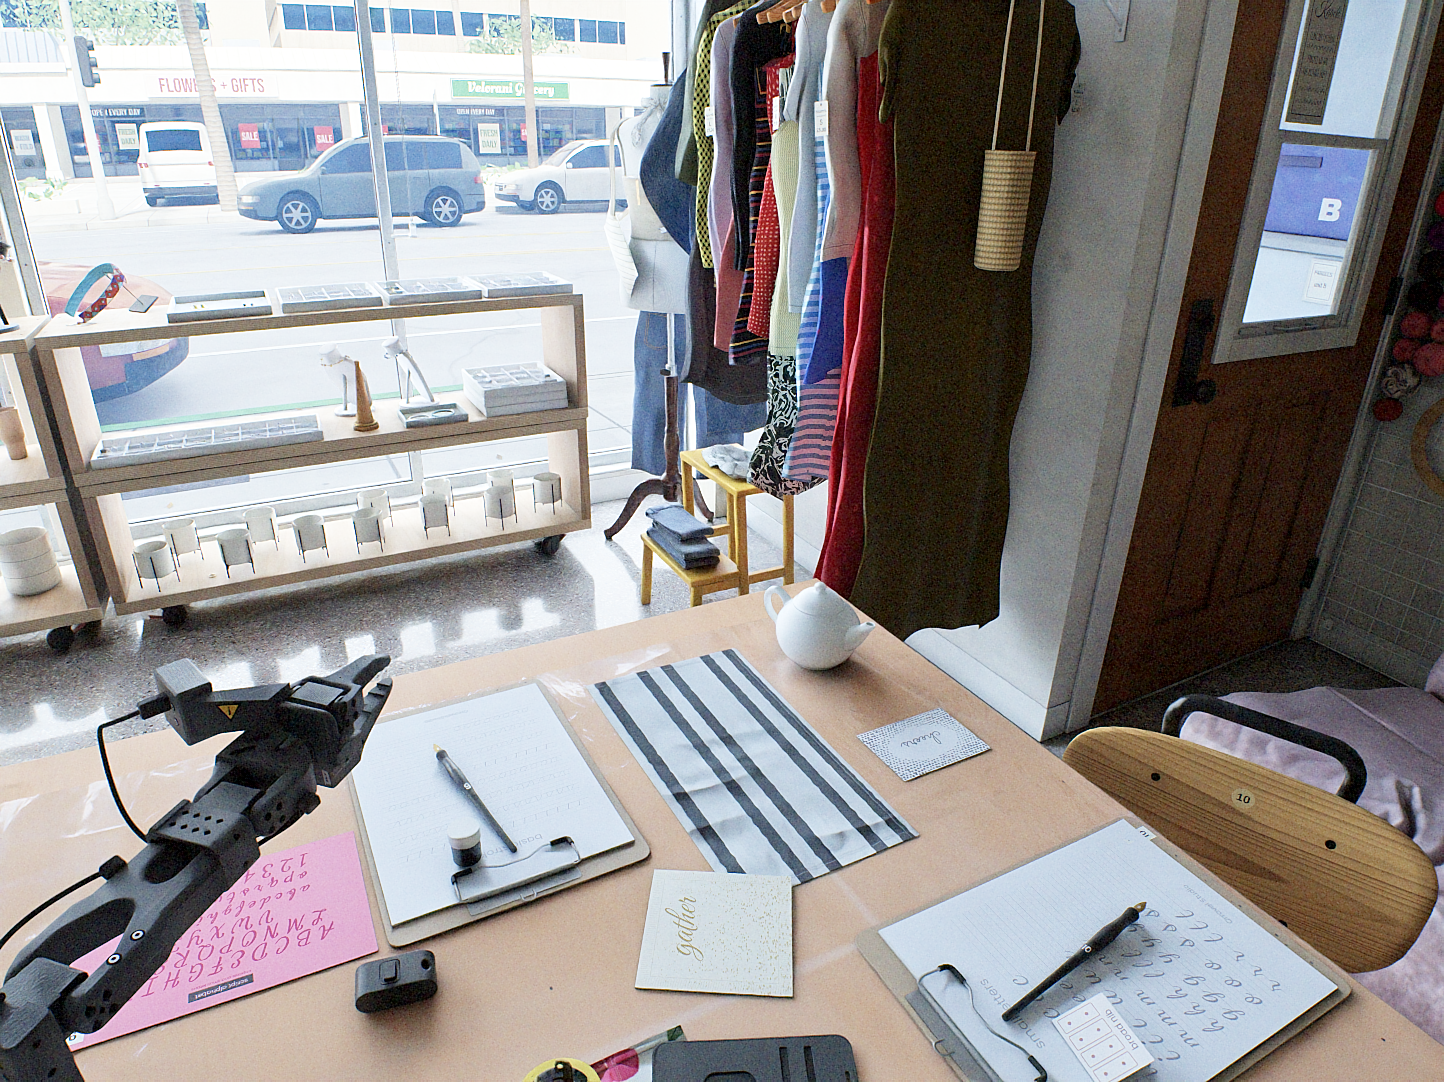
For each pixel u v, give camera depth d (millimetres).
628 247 2807
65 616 2465
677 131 2341
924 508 1972
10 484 2276
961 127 1639
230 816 498
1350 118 3354
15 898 760
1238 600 2465
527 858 811
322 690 591
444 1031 662
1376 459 2463
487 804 889
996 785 936
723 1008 687
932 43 1545
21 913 745
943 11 1524
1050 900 783
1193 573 2302
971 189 1700
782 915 769
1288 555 2509
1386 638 2522
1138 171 1699
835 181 1724
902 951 732
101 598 2526
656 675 1120
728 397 2511
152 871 473
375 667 639
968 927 755
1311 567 2607
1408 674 2478
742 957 729
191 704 556
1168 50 1591
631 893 794
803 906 783
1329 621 2646
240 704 564
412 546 2918
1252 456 2225
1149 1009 679
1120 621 2213
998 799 916
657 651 1175
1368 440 2464
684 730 1016
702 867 824
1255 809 932
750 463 2187
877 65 1567
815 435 2053
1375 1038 655
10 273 2479
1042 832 871
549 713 1034
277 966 708
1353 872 875
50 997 393
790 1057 644
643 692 1085
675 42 3186
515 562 3139
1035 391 2045
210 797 516
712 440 3240
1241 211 1853
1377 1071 630
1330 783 1337
